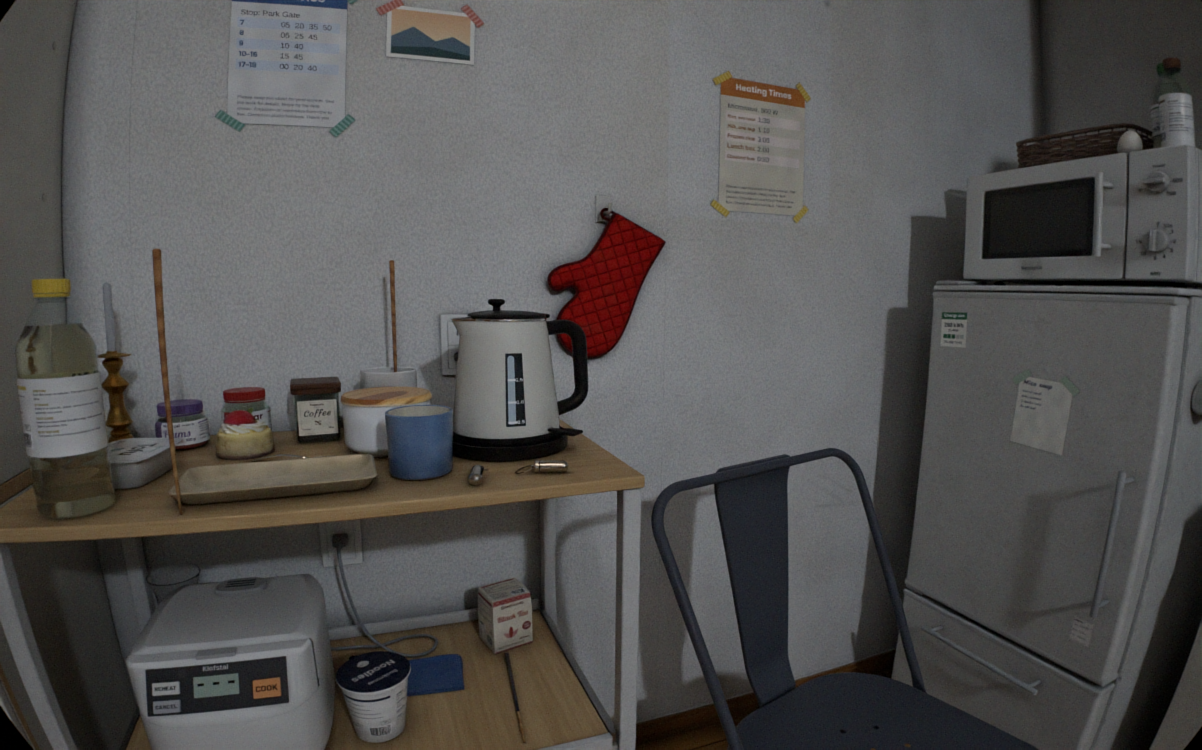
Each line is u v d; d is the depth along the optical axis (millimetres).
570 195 1122
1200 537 973
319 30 932
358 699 753
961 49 1425
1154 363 856
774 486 962
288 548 1024
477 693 900
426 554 1113
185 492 635
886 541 1536
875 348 1433
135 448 707
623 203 1161
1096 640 932
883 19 1327
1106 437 932
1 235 659
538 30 1060
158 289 559
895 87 1361
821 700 893
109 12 812
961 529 1209
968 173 1478
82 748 701
